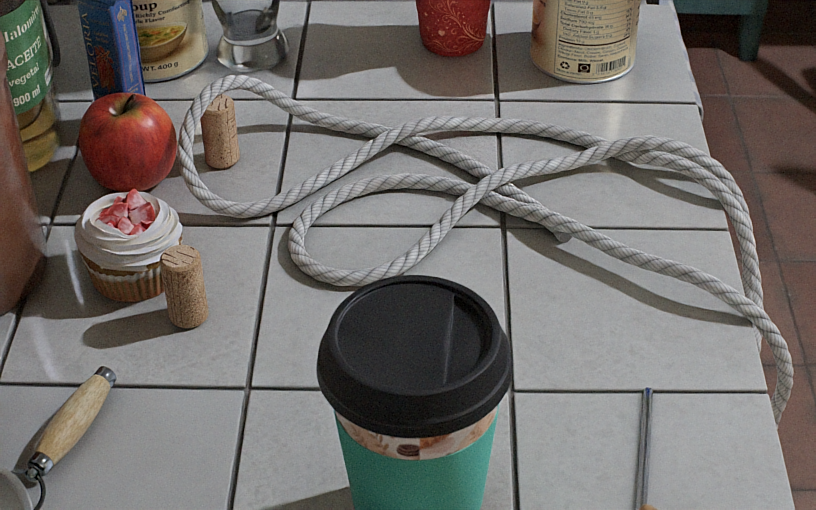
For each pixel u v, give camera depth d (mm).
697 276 793
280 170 916
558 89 984
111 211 803
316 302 811
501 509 690
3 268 785
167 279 769
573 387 756
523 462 714
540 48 993
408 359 587
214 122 885
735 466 709
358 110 965
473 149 928
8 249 782
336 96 979
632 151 905
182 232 863
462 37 1005
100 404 734
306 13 1077
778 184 2367
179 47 986
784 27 2782
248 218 872
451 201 884
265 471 710
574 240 853
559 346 781
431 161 918
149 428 734
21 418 740
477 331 604
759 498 692
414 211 876
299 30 1051
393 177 888
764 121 2516
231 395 753
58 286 824
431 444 589
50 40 956
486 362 582
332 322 602
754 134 2484
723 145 2457
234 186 899
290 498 696
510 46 1030
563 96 977
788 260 2211
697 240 853
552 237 856
